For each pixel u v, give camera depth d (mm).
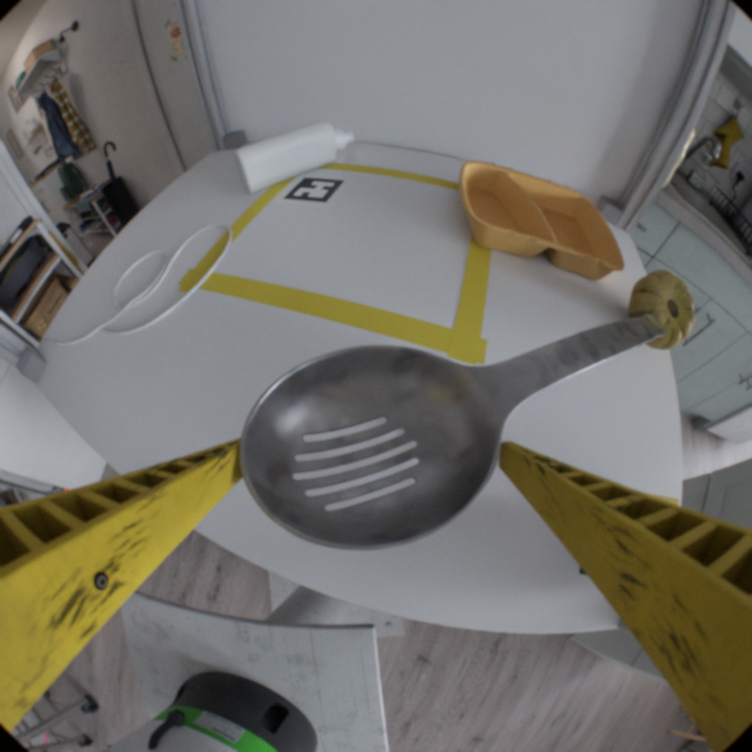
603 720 361
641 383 245
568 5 110
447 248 318
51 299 533
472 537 189
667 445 211
